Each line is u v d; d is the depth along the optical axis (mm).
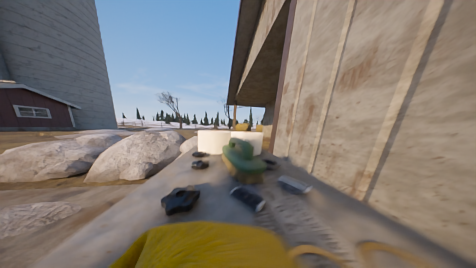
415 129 284
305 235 81
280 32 1243
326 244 75
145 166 1121
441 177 249
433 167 259
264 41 1380
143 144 1282
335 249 72
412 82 295
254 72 2158
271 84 2713
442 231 246
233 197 122
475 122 218
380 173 343
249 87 2969
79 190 871
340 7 481
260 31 1545
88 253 65
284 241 76
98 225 83
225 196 124
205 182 153
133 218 90
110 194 837
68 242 71
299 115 709
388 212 324
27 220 593
